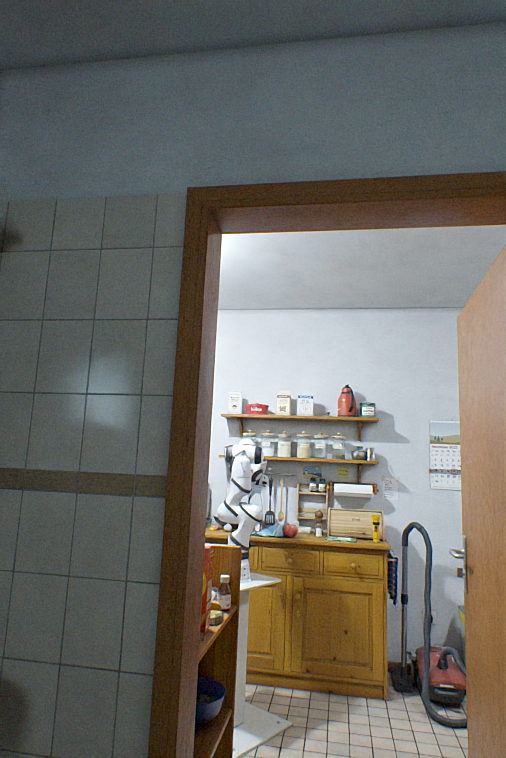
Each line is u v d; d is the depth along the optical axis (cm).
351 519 328.9
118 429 130.1
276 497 364.4
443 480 347.4
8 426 135.4
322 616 303.5
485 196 122.6
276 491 365.1
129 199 141.3
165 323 133.1
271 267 305.8
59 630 123.6
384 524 322.7
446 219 134.3
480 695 174.5
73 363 135.5
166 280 135.2
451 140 129.5
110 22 138.1
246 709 270.6
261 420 375.8
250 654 307.0
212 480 374.1
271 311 389.2
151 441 128.2
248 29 138.4
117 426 130.3
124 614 121.9
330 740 246.0
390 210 130.8
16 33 143.0
